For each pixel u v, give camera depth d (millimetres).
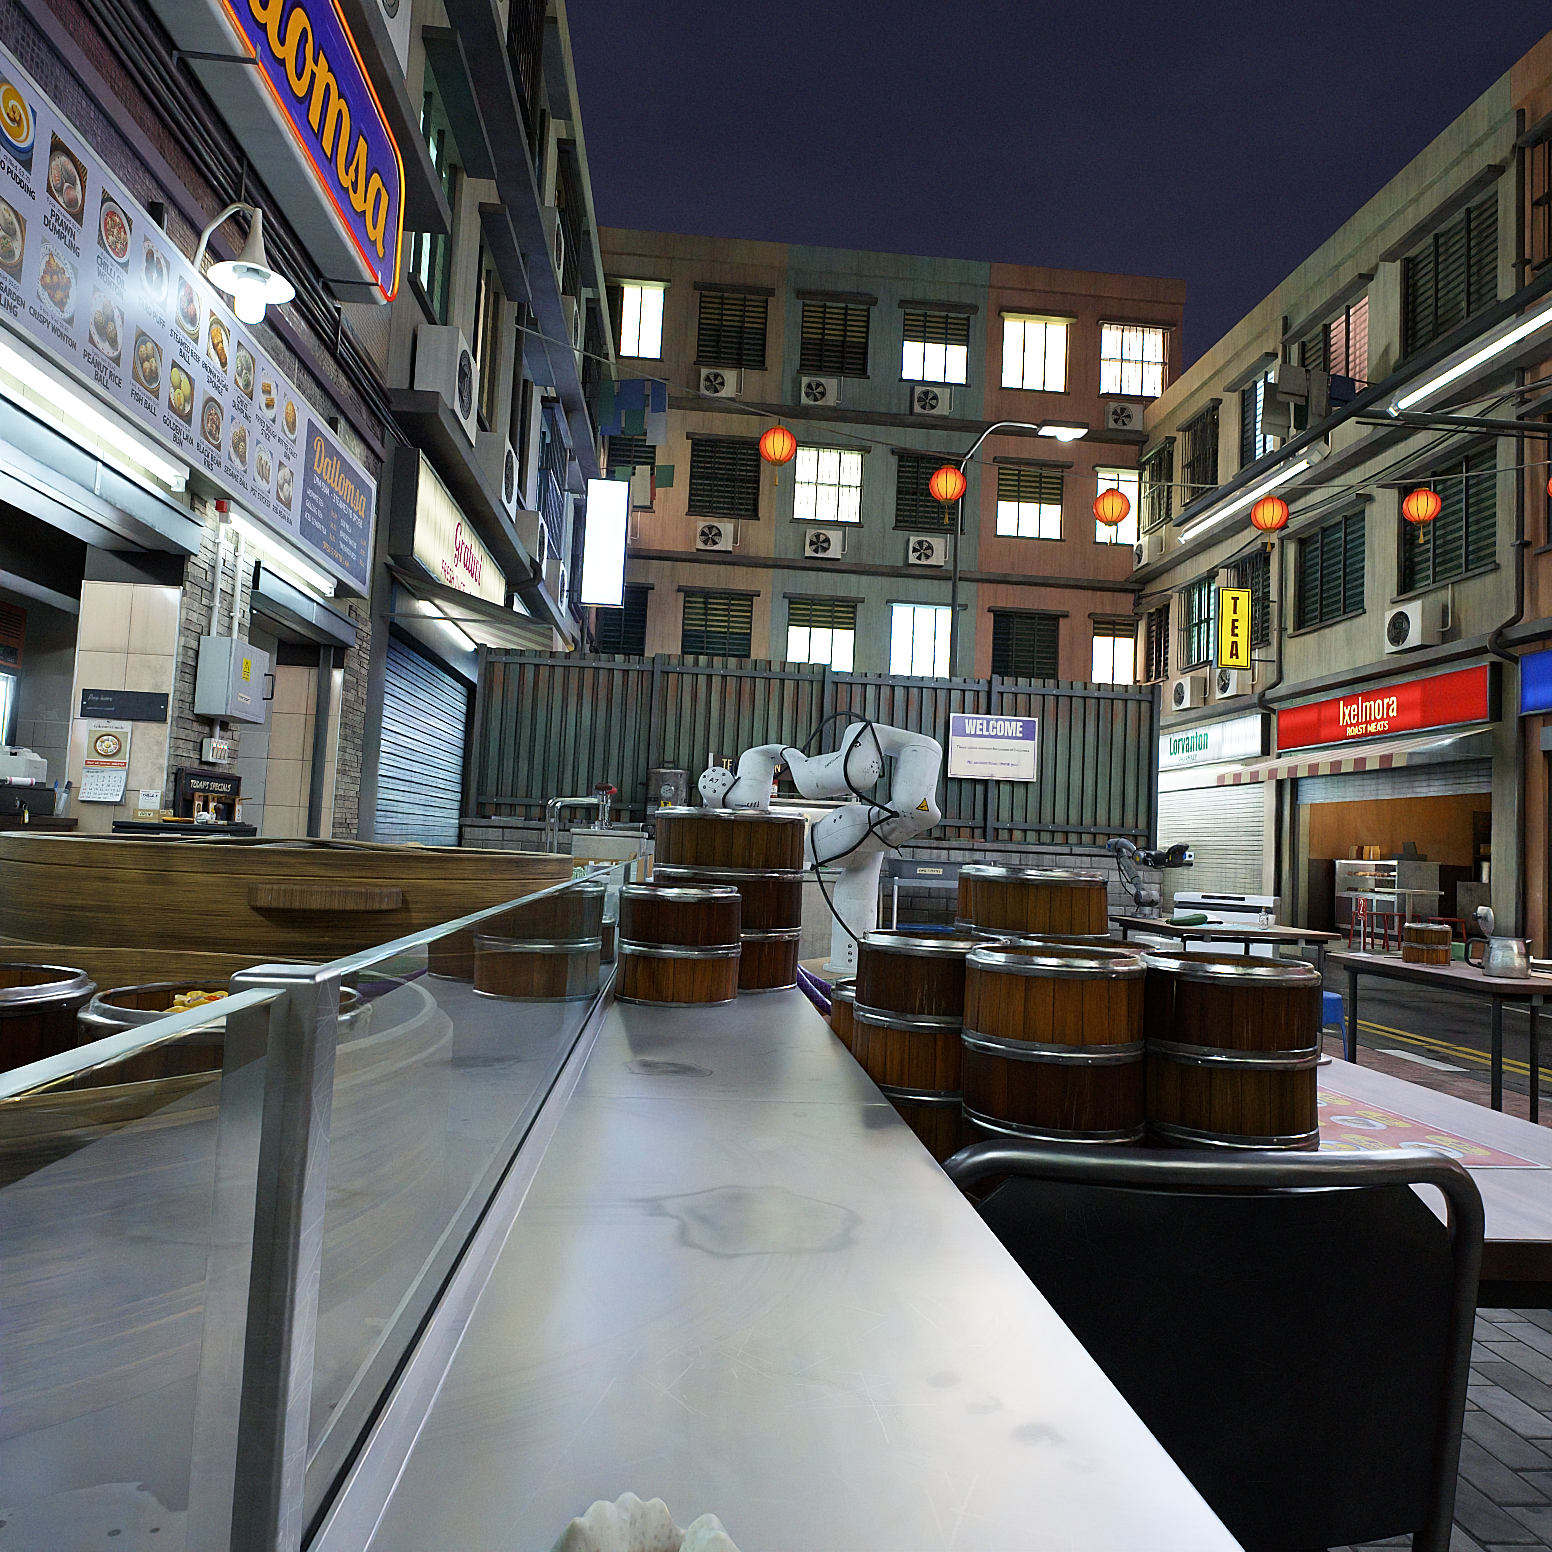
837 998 1046
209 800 4331
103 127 3465
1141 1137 787
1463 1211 736
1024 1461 310
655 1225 487
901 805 2137
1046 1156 693
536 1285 416
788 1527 275
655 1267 439
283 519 4757
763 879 1272
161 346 3620
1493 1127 1122
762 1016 1099
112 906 747
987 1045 792
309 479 5046
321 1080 220
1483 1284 824
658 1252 455
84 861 754
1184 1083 793
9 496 3514
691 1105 713
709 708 6938
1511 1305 825
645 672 6896
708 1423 323
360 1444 281
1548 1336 2524
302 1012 214
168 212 3818
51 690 6014
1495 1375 2312
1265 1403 714
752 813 1272
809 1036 995
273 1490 209
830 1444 315
